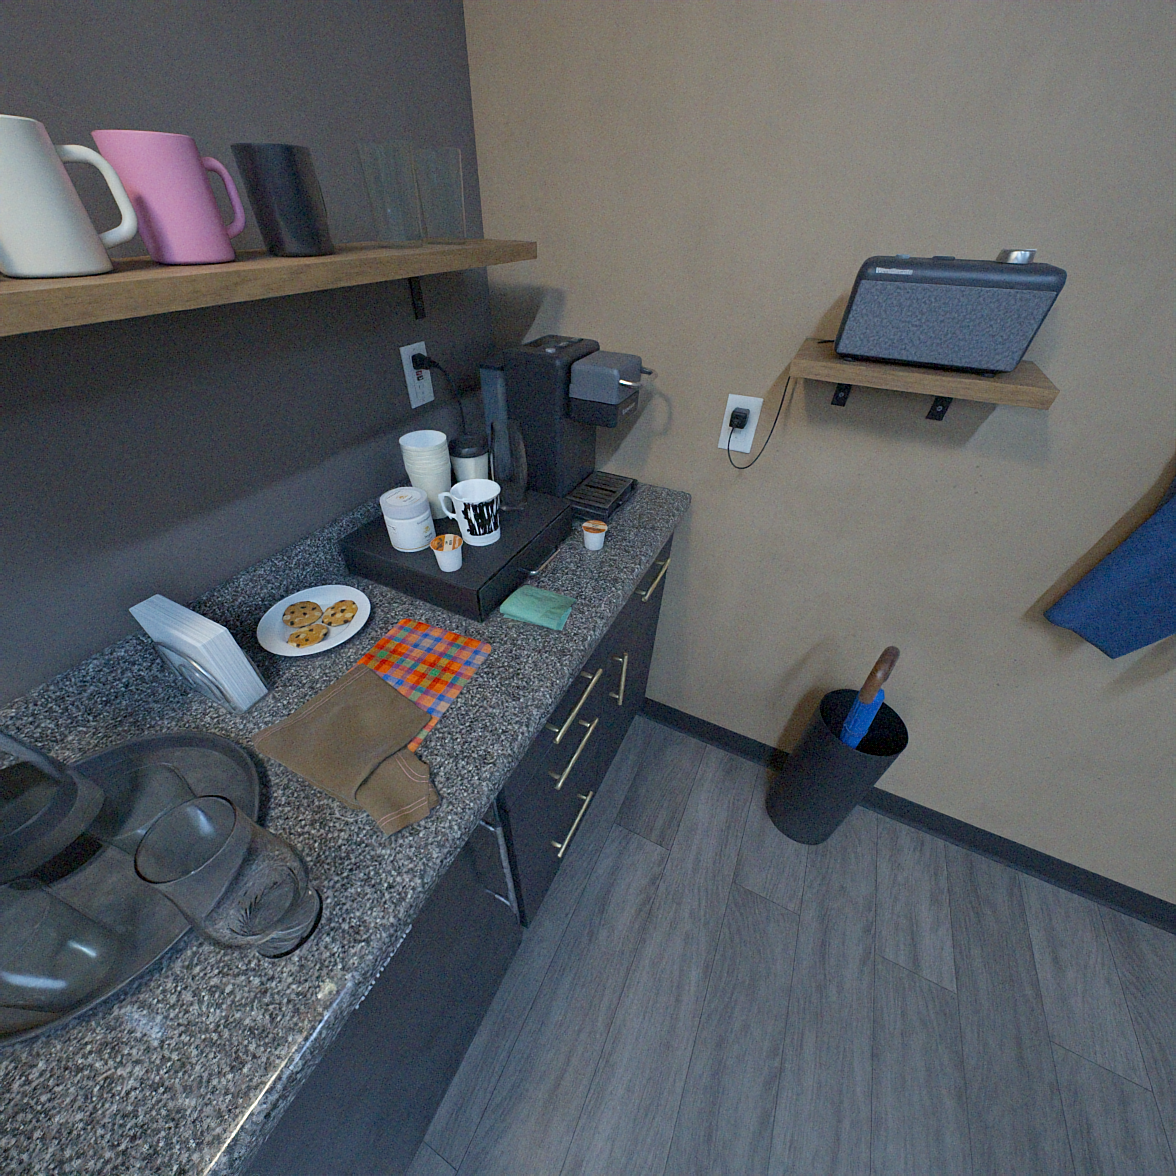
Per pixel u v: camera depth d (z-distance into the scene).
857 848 1.383
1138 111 0.578
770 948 1.195
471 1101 0.986
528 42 0.799
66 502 0.557
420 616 0.793
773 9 0.660
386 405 0.924
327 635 0.749
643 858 1.356
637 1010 1.100
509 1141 0.945
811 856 1.365
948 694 1.139
